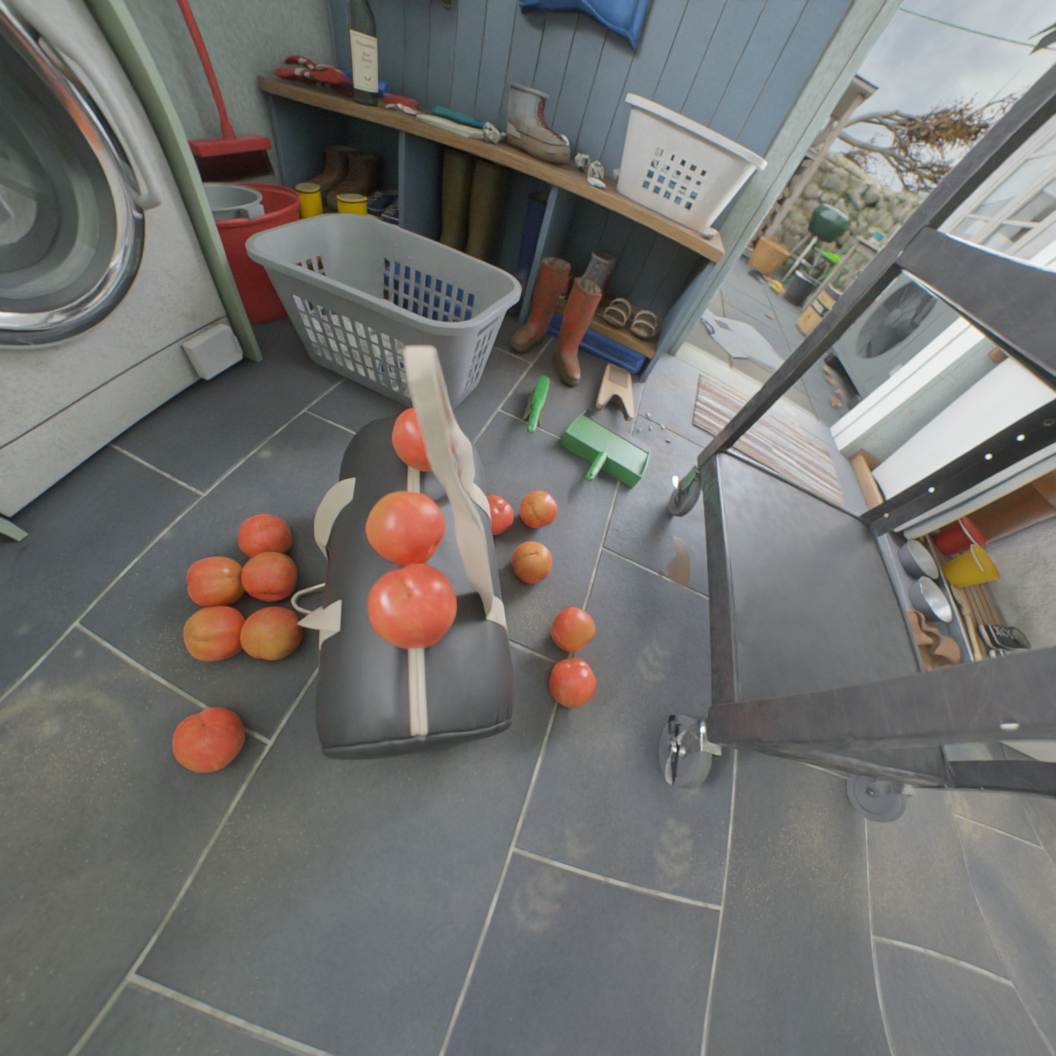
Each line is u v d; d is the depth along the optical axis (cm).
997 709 19.0
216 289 62.6
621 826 50.4
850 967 45.2
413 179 96.1
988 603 117.4
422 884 40.5
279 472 65.1
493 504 65.7
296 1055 28.2
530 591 67.3
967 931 52.6
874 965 46.3
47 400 43.5
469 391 90.5
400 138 83.9
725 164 70.7
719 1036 37.5
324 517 45.9
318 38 84.8
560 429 94.9
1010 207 167.2
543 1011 35.7
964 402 102.7
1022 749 81.4
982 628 101.5
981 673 20.6
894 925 50.3
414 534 31.8
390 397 82.9
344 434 74.1
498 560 68.8
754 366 167.7
